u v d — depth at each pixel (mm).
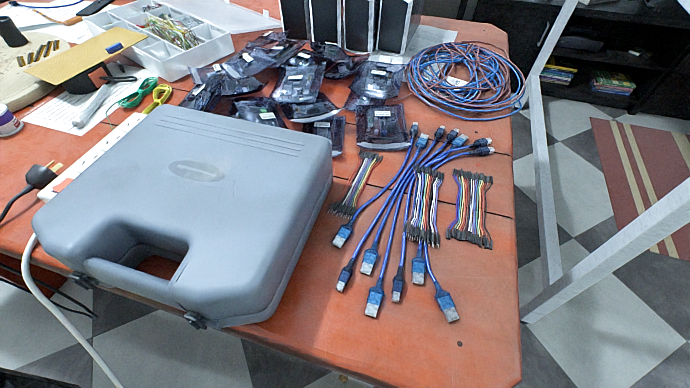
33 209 424
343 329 327
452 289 354
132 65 662
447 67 647
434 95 564
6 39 657
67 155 490
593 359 975
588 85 1810
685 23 1385
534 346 999
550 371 954
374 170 471
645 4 1491
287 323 330
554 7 1493
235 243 294
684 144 1600
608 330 1030
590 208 1346
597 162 1523
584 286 789
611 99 1736
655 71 1630
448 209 425
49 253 296
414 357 310
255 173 351
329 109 567
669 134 1650
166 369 955
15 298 1093
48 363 965
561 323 1044
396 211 418
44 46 671
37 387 782
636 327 1036
